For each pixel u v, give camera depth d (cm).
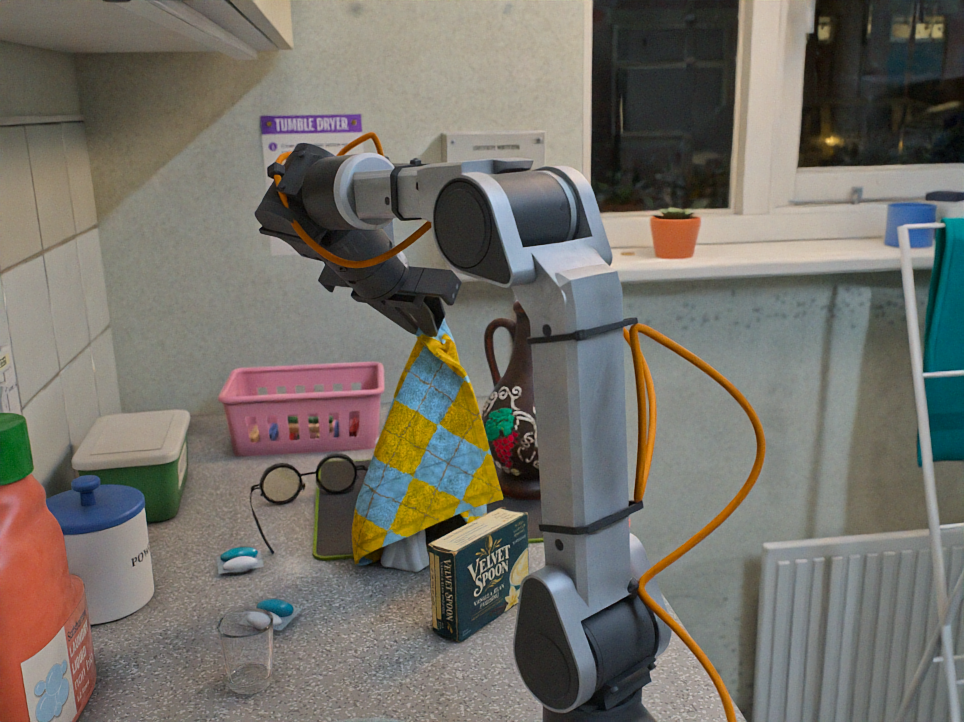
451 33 143.3
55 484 116.0
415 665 83.0
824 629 173.2
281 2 112.3
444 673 81.7
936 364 148.7
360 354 153.9
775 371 165.7
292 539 107.5
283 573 99.8
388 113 144.9
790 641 172.3
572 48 146.5
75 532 87.6
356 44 141.7
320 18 140.0
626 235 170.9
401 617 90.8
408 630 88.5
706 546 172.6
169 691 80.0
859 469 173.2
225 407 131.0
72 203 130.2
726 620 177.3
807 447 170.4
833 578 169.9
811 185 176.0
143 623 90.7
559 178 61.5
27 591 68.6
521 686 79.7
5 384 96.1
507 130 148.2
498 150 141.3
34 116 115.6
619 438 60.3
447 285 85.7
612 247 171.1
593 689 59.7
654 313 159.6
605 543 60.6
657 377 162.7
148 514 111.7
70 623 74.8
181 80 139.4
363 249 82.6
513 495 115.9
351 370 146.1
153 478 110.4
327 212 73.2
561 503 59.6
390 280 86.6
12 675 68.4
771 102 168.6
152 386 150.3
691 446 167.0
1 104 106.2
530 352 113.0
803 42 168.9
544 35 145.3
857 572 170.3
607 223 169.8
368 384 146.8
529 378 112.7
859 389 169.0
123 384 149.5
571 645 58.7
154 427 118.6
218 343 150.1
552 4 144.3
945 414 151.5
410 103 145.0
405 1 141.1
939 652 178.2
